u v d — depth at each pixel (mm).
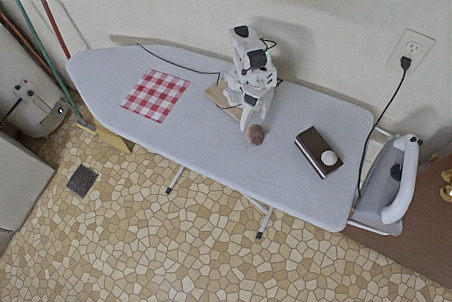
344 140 614
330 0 478
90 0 834
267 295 1207
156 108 704
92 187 1557
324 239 1311
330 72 653
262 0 558
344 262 1243
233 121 664
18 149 1265
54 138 1766
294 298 1187
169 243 1367
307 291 1197
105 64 814
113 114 709
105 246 1378
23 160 1321
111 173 1593
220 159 617
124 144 1572
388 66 540
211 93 693
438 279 1059
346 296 1162
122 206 1485
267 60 470
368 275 1196
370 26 481
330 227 525
